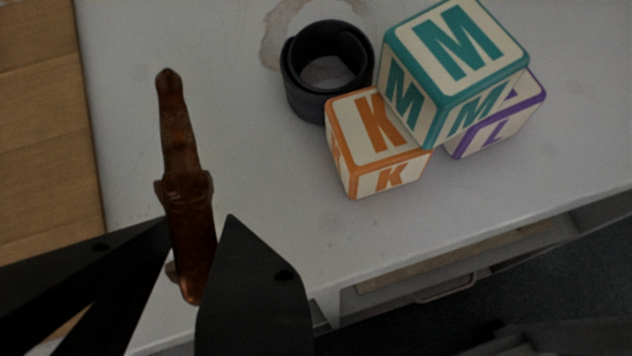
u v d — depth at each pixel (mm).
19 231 216
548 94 236
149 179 228
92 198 221
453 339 881
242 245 109
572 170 219
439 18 159
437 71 151
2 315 72
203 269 130
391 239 211
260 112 240
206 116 240
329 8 264
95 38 264
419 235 211
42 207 220
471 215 213
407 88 163
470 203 215
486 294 910
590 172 219
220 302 77
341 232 213
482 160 223
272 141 233
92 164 228
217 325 71
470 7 160
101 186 228
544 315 890
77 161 229
